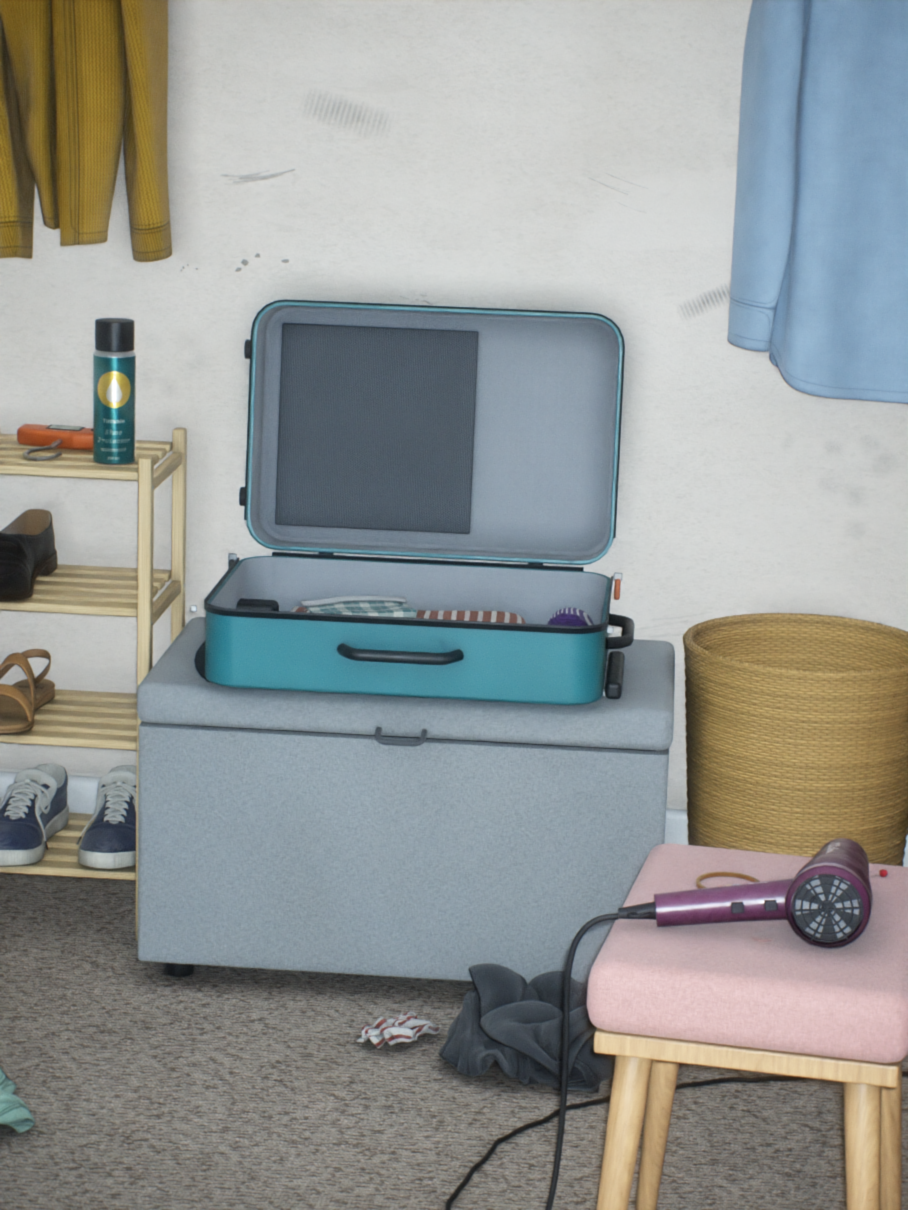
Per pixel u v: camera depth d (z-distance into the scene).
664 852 2.776
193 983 3.613
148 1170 3.044
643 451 3.839
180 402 3.880
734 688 3.558
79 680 3.986
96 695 3.934
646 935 2.531
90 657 3.977
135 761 4.007
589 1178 3.062
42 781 3.861
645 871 2.724
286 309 3.827
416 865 3.537
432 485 3.828
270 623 3.429
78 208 3.670
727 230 3.760
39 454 3.737
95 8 3.640
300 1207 2.965
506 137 3.756
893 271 3.591
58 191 3.665
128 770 3.959
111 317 3.860
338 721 3.498
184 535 3.888
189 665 3.607
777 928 2.562
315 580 3.766
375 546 3.841
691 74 3.716
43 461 3.682
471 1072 3.312
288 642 3.432
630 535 3.868
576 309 3.802
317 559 3.759
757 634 3.825
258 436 3.814
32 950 3.714
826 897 2.507
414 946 3.563
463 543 3.839
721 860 2.757
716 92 3.719
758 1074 3.373
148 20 3.652
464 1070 3.313
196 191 3.810
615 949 2.492
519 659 3.412
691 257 3.772
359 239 3.805
